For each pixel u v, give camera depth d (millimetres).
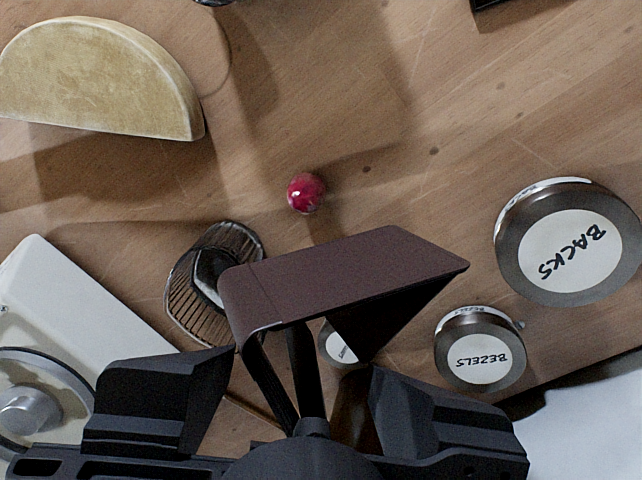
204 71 367
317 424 158
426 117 357
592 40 323
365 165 378
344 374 467
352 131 369
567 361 424
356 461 151
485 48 333
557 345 419
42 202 436
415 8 329
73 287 432
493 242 389
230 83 368
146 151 401
